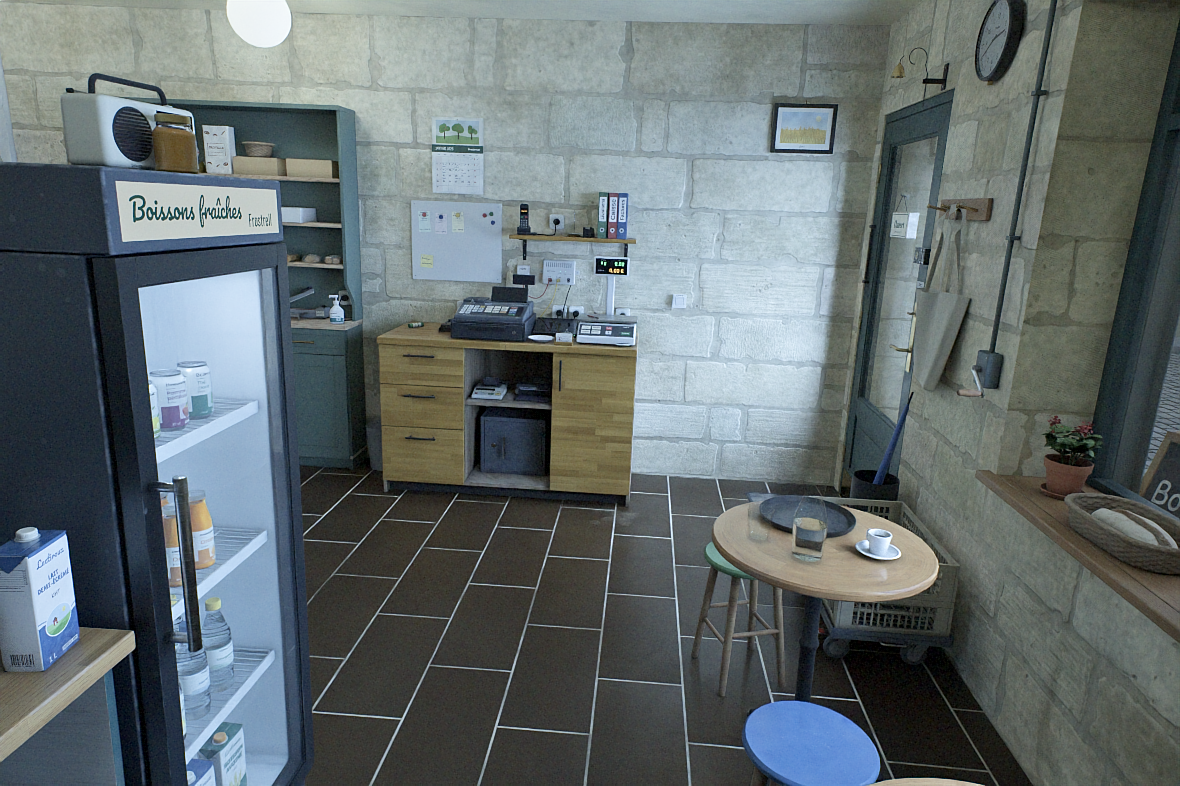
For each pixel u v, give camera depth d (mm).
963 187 2991
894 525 2227
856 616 2867
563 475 4167
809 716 1803
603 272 4274
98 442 1227
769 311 4445
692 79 4180
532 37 4194
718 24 4104
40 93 4479
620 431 4082
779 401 4566
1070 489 2348
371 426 4704
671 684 2655
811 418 4573
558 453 4139
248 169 4317
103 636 1257
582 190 4364
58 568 1185
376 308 4624
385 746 2306
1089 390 2498
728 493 4467
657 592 3282
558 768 2241
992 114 2791
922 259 3314
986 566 2627
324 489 4299
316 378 4483
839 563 1970
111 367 1194
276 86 4370
